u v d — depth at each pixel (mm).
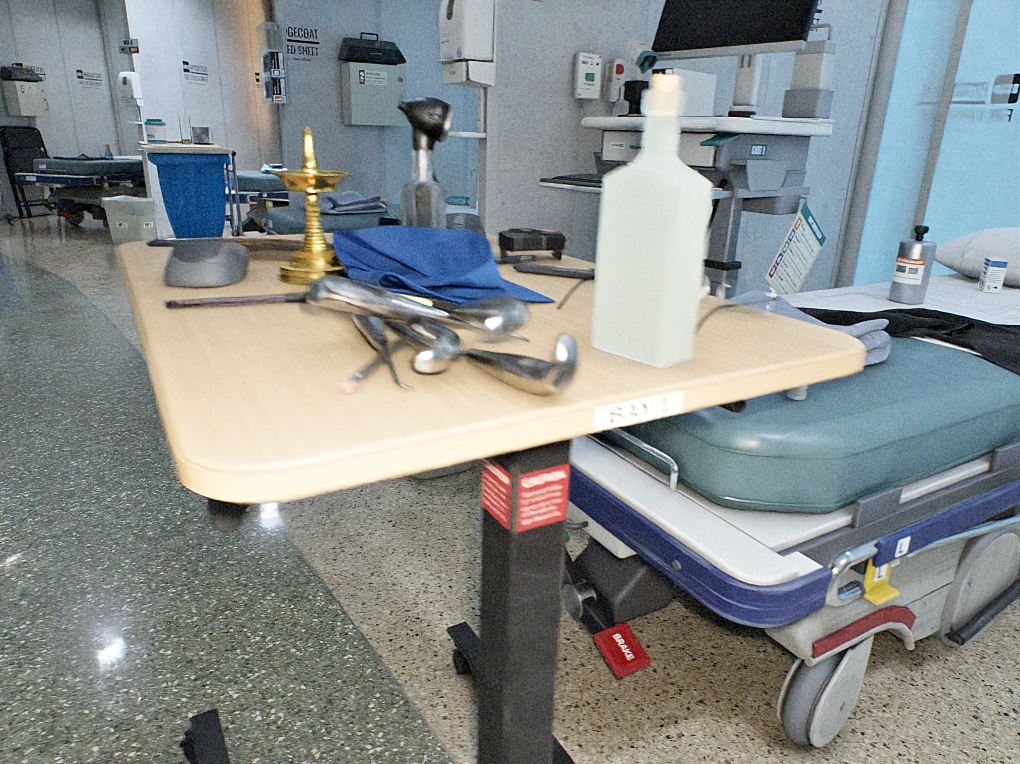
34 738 1218
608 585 1335
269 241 963
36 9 7480
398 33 4218
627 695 1355
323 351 496
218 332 533
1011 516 1153
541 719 643
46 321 3732
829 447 940
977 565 1304
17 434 2387
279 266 721
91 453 2268
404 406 402
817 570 870
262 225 5645
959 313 1629
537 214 2210
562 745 1239
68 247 5918
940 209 2673
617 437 1158
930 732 1292
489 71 1930
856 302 1708
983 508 1048
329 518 1936
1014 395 1163
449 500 2051
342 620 1536
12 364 3063
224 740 1137
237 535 1841
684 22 2050
